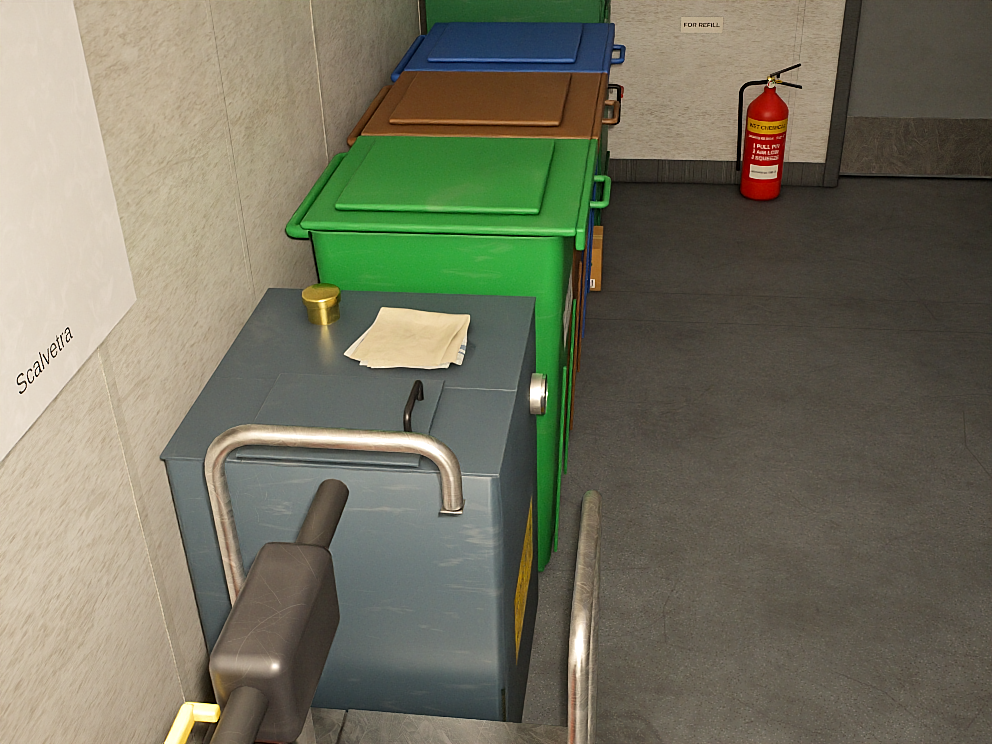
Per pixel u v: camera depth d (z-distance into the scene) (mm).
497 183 2244
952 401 3219
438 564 1746
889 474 2935
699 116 4521
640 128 4579
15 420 1002
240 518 1750
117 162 1637
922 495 2856
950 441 3053
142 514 1768
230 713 884
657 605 2546
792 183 4612
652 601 2558
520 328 2010
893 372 3362
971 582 2578
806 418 3168
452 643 1831
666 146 4604
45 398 1052
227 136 2066
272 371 1909
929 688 2312
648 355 3489
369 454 1680
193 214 1924
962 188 4542
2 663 1386
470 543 1715
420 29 3759
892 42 4376
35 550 1454
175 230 1853
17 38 977
